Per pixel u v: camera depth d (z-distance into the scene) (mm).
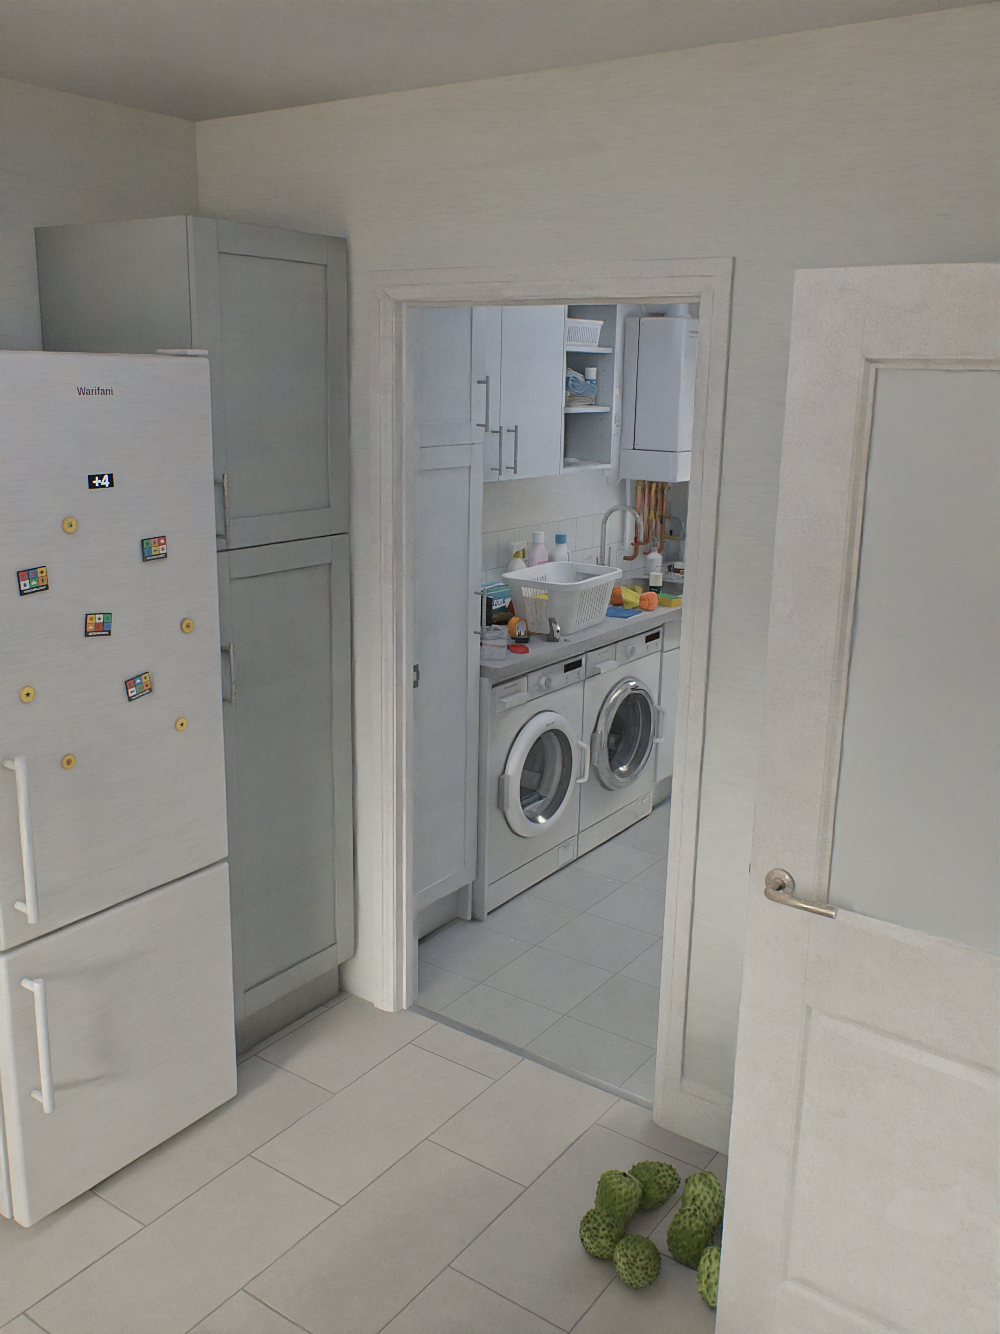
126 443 2390
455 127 2762
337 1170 2755
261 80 2752
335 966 3486
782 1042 2038
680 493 5897
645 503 5550
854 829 1901
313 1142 2852
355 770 3347
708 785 2695
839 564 1822
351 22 2272
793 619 1885
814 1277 2086
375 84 2769
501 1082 3107
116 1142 2655
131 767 2527
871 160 2241
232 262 2697
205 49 2490
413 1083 3095
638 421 5348
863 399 1758
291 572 3005
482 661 3854
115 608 2430
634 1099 3042
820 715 1886
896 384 1735
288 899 3187
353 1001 3488
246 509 2847
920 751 1812
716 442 2513
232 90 2859
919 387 1716
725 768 2662
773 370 2427
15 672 2263
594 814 4563
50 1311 2330
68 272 2852
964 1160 1875
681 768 2712
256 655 2949
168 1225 2568
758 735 2600
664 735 4765
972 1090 1846
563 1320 2333
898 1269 1982
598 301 2661
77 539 2330
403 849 3334
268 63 2595
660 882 4344
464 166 2767
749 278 2421
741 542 2538
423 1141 2864
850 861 1916
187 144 3232
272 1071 3135
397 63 2573
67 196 2962
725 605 2588
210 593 2633
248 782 2995
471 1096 3045
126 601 2450
